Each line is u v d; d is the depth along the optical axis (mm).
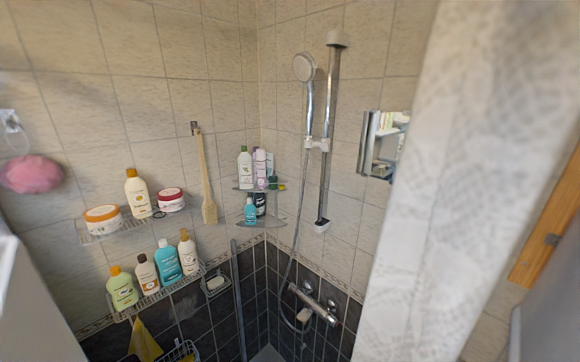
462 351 687
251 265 1318
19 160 516
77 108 612
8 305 213
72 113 608
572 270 324
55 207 637
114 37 626
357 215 825
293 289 1118
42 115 571
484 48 301
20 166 510
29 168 518
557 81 250
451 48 323
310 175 938
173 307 1014
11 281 235
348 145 772
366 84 674
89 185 677
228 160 1003
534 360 331
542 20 252
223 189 1027
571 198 441
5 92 520
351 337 1031
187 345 1132
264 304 1529
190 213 942
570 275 324
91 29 590
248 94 982
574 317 276
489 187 328
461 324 397
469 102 316
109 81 644
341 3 661
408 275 455
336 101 760
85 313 767
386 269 469
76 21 567
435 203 404
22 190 526
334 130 796
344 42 664
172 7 701
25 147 565
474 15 300
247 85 966
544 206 479
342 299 1005
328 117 733
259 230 1282
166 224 882
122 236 782
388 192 716
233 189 1048
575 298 289
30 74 539
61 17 548
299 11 766
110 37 620
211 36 806
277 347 1636
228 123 952
